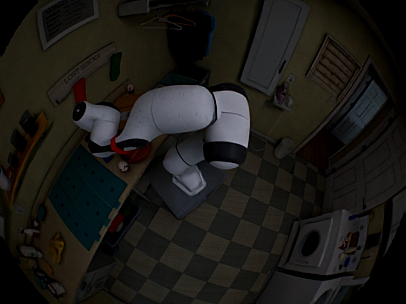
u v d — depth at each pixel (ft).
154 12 2.806
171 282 3.608
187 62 5.602
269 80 4.395
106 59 2.557
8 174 0.601
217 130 1.004
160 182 2.931
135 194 5.276
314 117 4.697
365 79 3.430
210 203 5.436
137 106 0.999
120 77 3.413
